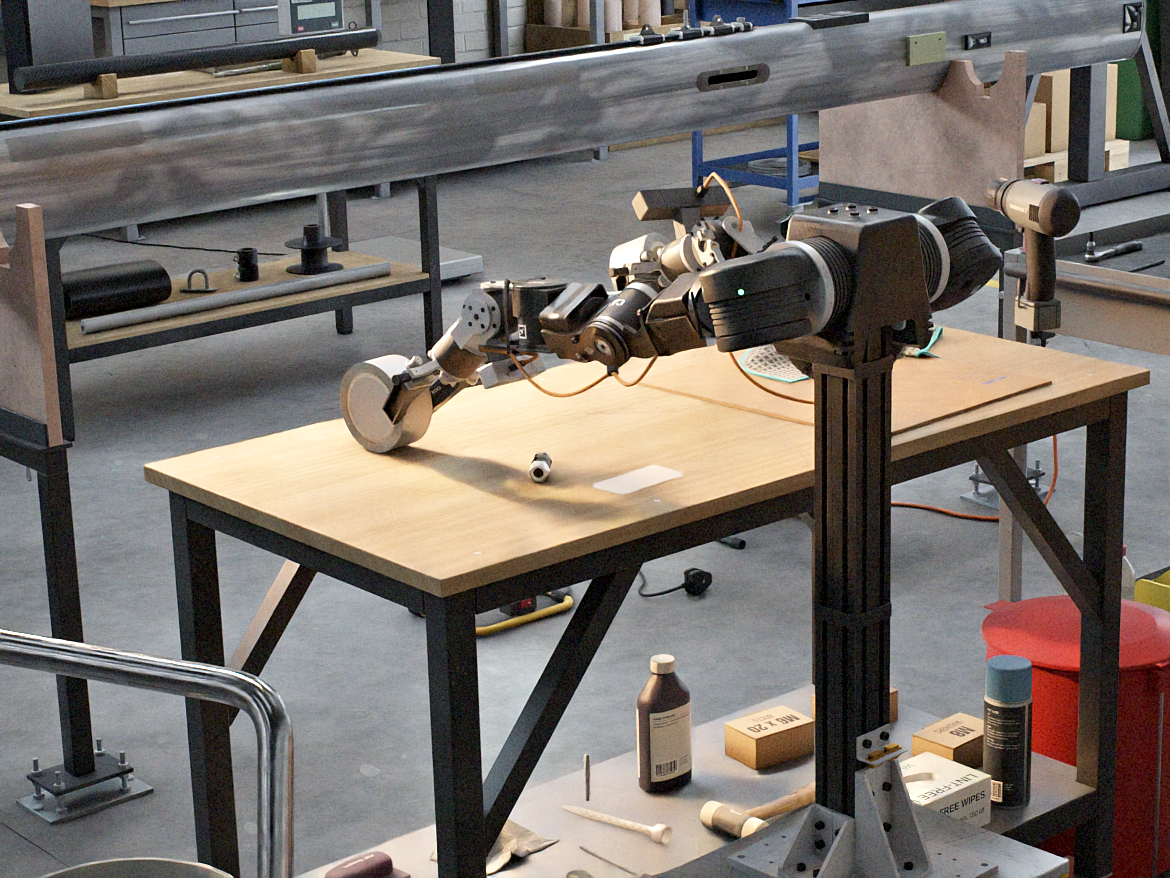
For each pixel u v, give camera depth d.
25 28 6.380
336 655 4.847
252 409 6.677
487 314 2.827
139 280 6.691
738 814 3.288
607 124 4.954
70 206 4.192
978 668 4.680
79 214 4.213
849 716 2.737
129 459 6.239
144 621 5.070
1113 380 3.229
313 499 2.819
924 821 2.932
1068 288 3.997
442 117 4.668
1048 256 3.261
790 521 5.589
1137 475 5.853
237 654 3.083
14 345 4.042
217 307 6.709
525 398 3.226
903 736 3.618
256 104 4.416
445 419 3.137
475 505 2.779
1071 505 5.643
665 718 3.423
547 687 2.714
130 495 5.935
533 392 3.254
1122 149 9.669
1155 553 5.299
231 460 2.984
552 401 3.207
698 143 8.920
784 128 11.174
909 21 5.486
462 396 3.245
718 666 4.730
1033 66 5.808
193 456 3.006
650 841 3.298
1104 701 3.388
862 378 2.628
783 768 3.518
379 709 4.569
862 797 2.748
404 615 5.059
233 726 4.510
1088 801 3.409
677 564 5.321
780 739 3.527
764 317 2.488
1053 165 9.416
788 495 2.887
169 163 4.296
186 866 2.998
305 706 4.594
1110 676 3.386
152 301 6.753
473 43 10.788
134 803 4.192
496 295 2.840
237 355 7.279
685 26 5.103
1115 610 3.364
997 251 2.702
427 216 7.035
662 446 2.988
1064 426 3.210
